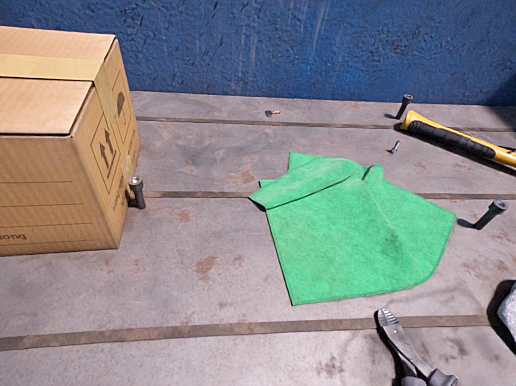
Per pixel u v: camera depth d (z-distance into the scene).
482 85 0.722
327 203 0.471
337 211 0.461
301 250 0.407
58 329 0.316
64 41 0.376
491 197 0.520
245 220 0.437
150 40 0.590
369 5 0.579
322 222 0.444
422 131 0.615
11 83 0.299
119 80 0.409
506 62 0.687
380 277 0.390
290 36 0.605
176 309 0.340
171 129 0.571
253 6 0.563
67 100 0.289
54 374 0.290
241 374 0.302
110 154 0.362
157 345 0.313
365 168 0.536
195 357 0.309
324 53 0.635
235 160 0.527
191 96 0.661
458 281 0.401
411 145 0.609
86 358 0.300
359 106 0.700
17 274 0.352
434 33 0.627
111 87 0.374
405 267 0.399
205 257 0.389
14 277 0.349
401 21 0.604
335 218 0.452
